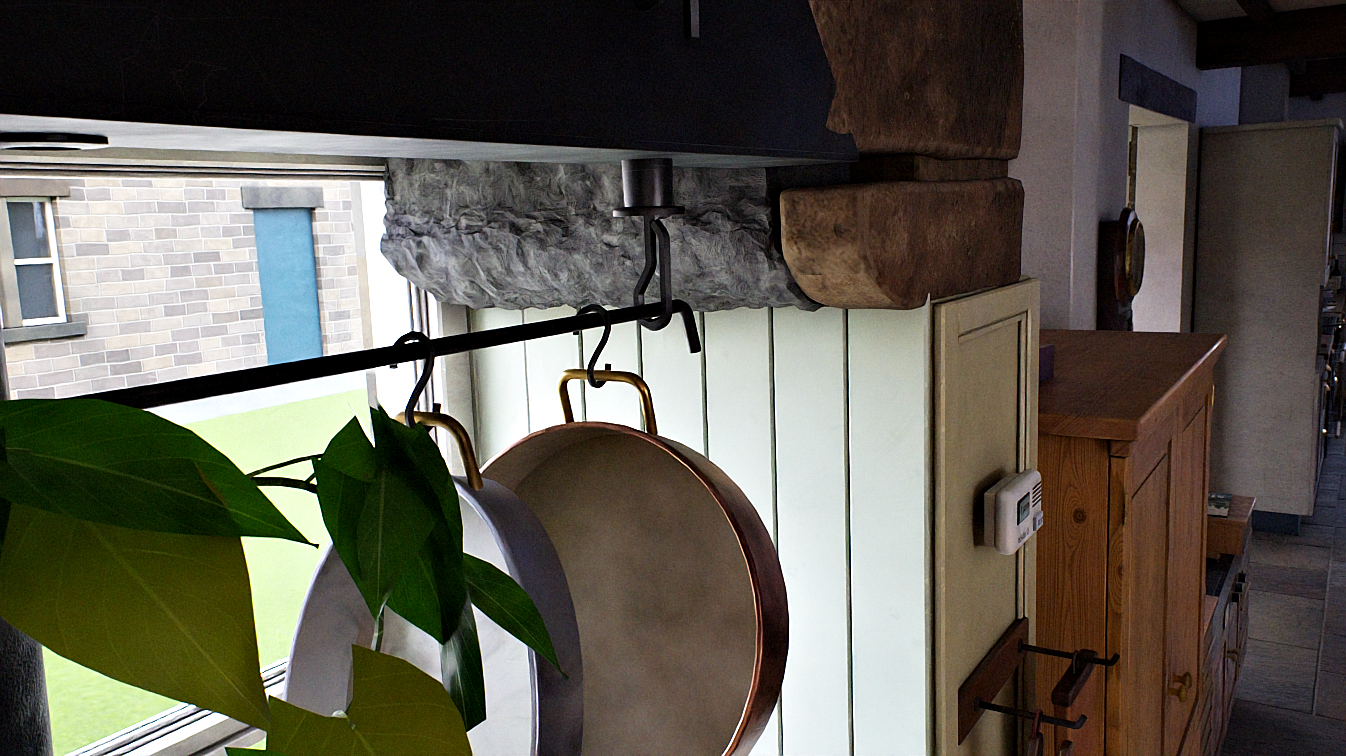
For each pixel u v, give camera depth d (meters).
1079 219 2.542
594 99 0.558
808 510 1.116
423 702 0.439
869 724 1.115
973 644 1.197
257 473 0.421
